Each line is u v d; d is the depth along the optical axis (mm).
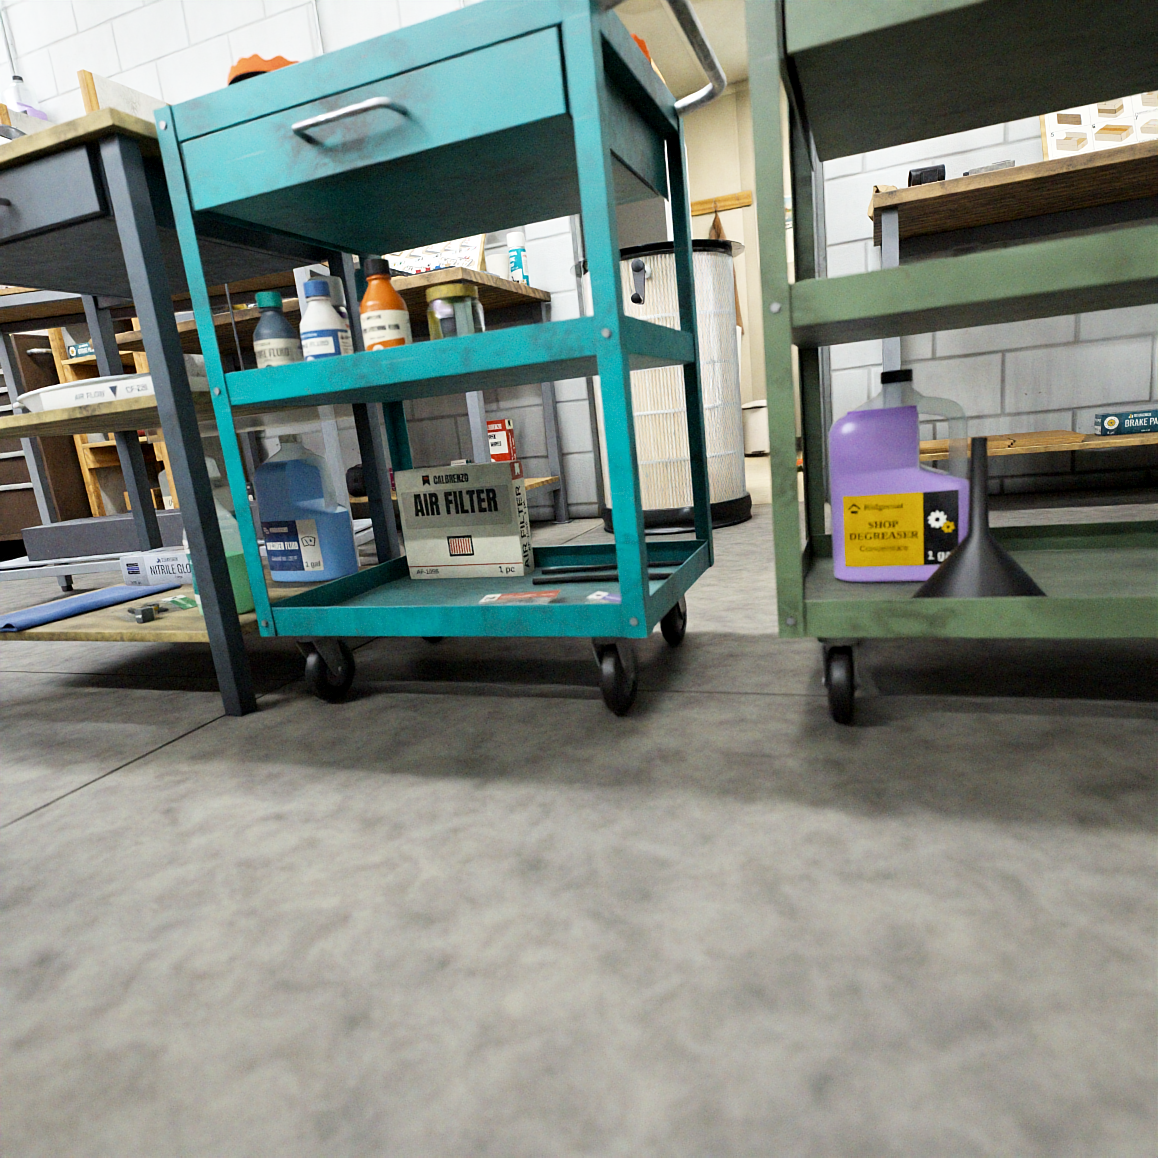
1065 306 915
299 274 2013
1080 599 772
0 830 893
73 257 1245
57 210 1073
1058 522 2000
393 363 979
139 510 1779
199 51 3179
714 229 5316
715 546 2184
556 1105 456
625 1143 427
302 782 933
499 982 562
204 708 1250
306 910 674
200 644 1685
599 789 836
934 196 1892
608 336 871
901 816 720
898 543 1049
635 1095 457
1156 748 795
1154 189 2074
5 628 1342
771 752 879
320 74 920
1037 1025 475
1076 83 916
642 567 931
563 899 651
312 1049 518
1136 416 2186
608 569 1371
